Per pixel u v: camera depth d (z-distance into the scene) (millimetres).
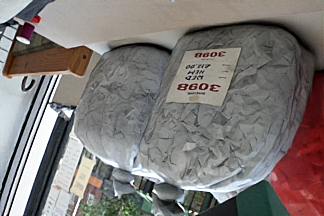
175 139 558
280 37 493
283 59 479
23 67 1441
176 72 610
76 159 2114
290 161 581
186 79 582
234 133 484
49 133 3235
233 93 500
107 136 752
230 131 487
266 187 52
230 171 481
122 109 757
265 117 466
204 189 539
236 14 472
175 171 560
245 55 510
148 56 763
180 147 546
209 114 524
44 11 709
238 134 482
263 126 464
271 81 475
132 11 577
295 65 491
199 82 558
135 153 747
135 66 765
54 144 2329
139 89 749
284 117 470
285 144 516
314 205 520
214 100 523
